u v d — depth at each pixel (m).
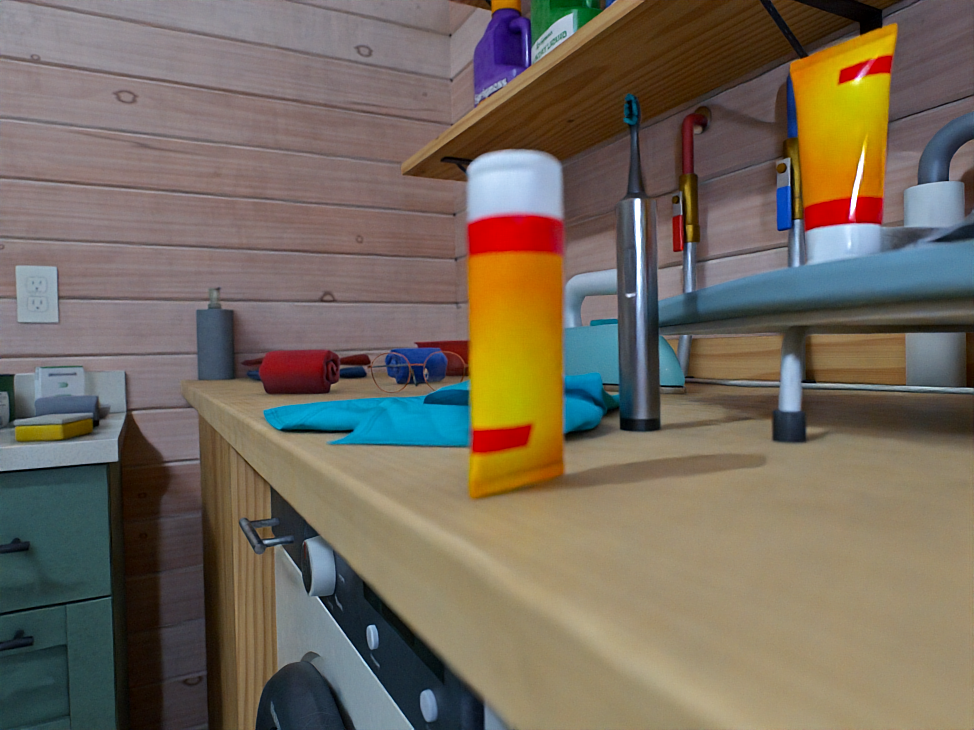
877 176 0.315
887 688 0.092
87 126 1.384
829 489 0.217
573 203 1.284
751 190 0.910
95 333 1.389
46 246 1.349
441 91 1.754
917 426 0.372
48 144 1.350
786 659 0.101
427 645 0.380
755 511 0.191
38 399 1.059
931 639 0.107
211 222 1.493
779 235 0.872
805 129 0.337
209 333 1.395
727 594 0.128
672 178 1.044
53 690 0.926
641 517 0.187
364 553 0.235
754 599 0.125
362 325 1.656
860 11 0.732
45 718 0.922
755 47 0.826
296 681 0.611
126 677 1.299
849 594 0.126
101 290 1.394
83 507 0.935
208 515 1.304
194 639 1.480
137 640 1.428
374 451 0.326
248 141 1.529
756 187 0.902
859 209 0.315
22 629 0.903
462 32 1.697
